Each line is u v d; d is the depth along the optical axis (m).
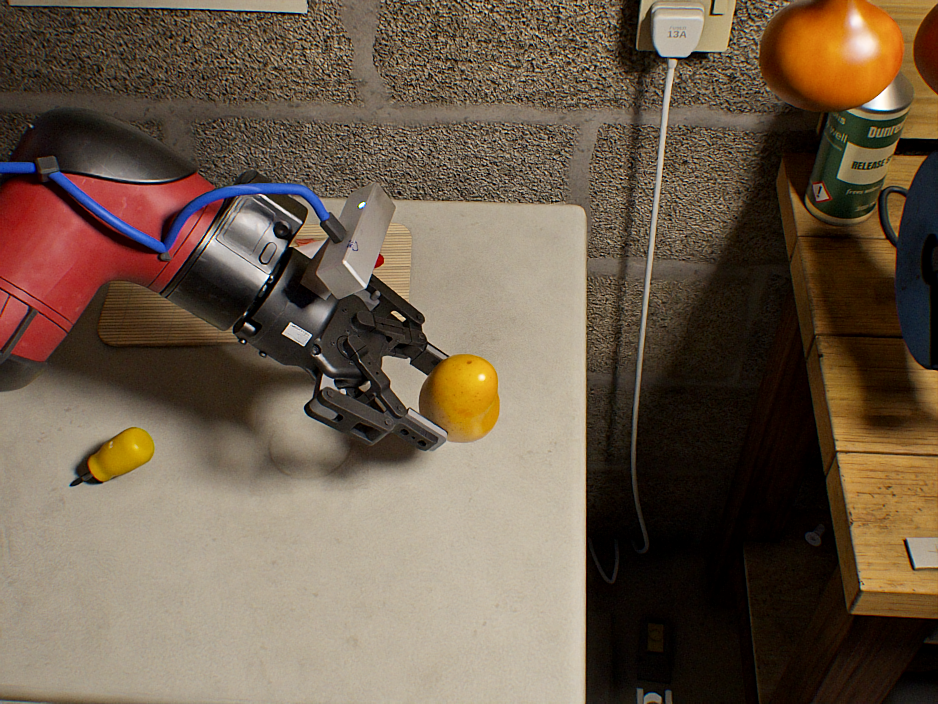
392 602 0.829
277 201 0.728
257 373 0.981
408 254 1.069
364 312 0.783
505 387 0.962
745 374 1.437
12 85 1.151
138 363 0.993
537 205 1.118
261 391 0.967
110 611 0.831
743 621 1.512
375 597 0.832
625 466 1.628
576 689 0.782
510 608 0.823
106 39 1.096
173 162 0.706
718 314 1.350
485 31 1.055
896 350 0.938
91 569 0.855
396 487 0.897
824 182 1.014
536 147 1.164
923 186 0.832
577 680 0.786
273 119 1.161
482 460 0.912
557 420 0.937
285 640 0.811
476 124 1.146
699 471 1.624
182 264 0.703
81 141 0.676
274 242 0.728
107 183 0.679
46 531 0.879
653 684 1.642
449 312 1.023
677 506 1.707
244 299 0.718
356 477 0.904
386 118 1.147
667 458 1.606
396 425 0.764
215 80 1.126
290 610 0.827
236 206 0.717
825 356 0.936
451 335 1.004
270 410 0.953
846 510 0.838
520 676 0.787
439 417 0.772
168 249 0.695
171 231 0.682
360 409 0.739
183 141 1.194
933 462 0.862
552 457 0.912
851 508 0.837
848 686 1.047
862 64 0.439
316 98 1.134
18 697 0.800
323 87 1.123
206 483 0.905
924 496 0.842
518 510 0.879
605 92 1.101
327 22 1.061
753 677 1.441
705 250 1.264
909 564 0.804
